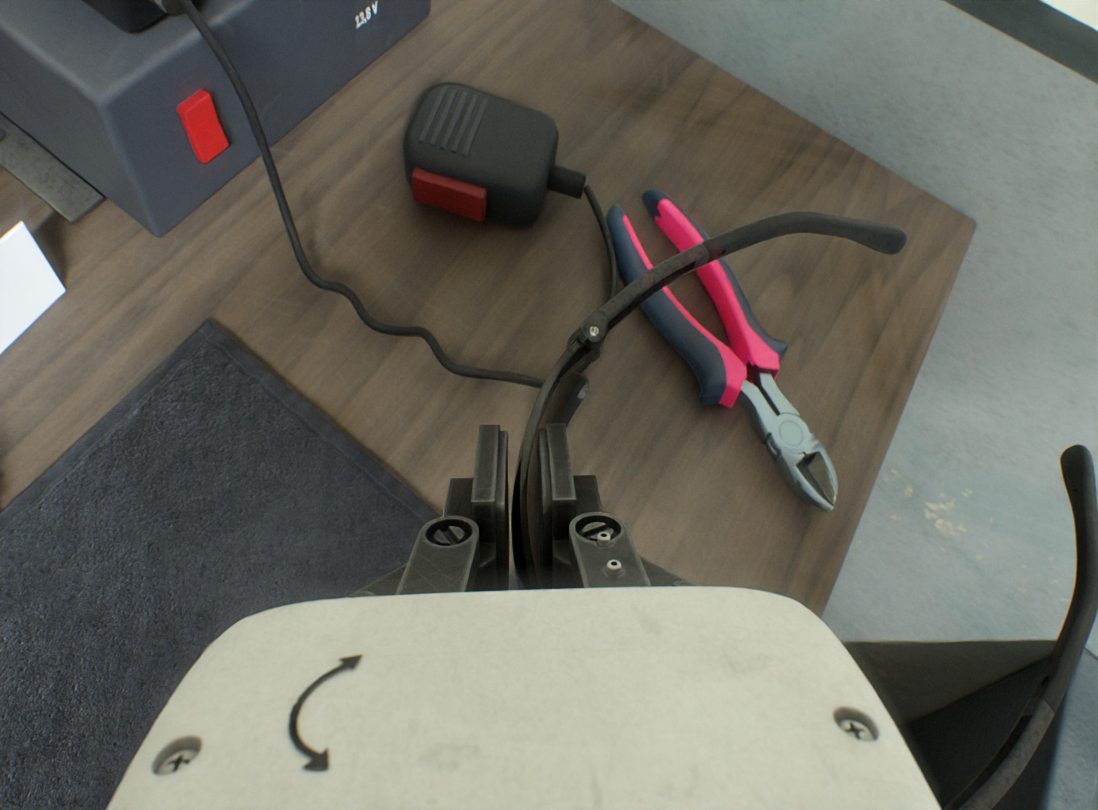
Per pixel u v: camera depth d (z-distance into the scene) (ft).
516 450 1.123
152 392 1.077
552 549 0.507
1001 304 1.643
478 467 0.534
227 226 1.248
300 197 1.296
